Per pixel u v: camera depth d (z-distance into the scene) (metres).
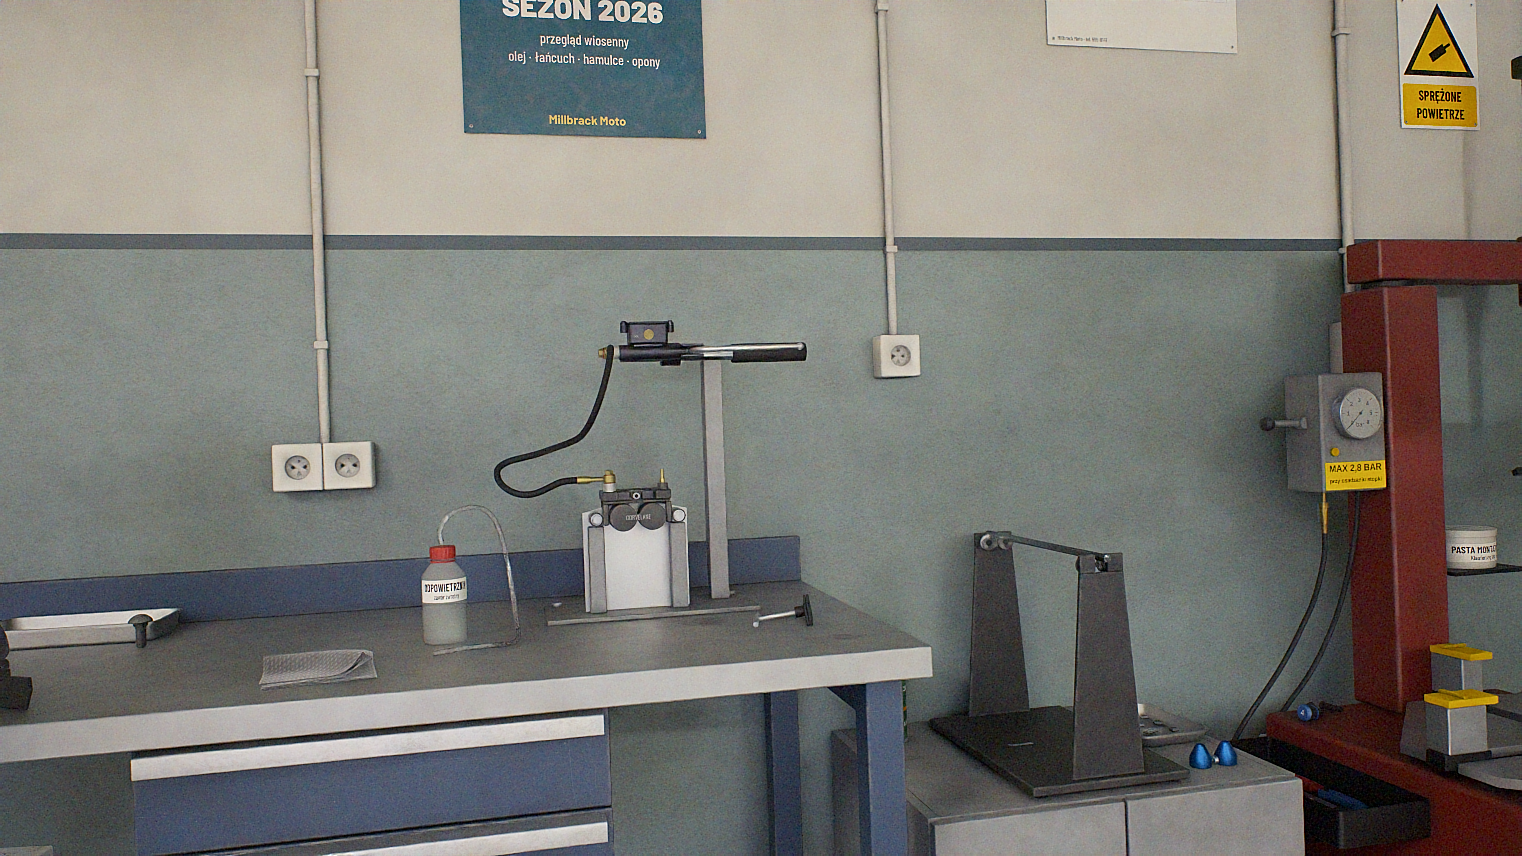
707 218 2.017
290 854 1.235
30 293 1.765
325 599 1.829
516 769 1.312
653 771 1.987
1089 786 1.653
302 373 1.857
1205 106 2.255
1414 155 2.371
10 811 1.753
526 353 1.941
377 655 1.463
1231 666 2.259
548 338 1.950
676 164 2.005
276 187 1.850
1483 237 2.411
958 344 2.128
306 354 1.858
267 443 1.843
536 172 1.948
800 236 2.057
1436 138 2.384
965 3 2.136
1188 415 2.241
